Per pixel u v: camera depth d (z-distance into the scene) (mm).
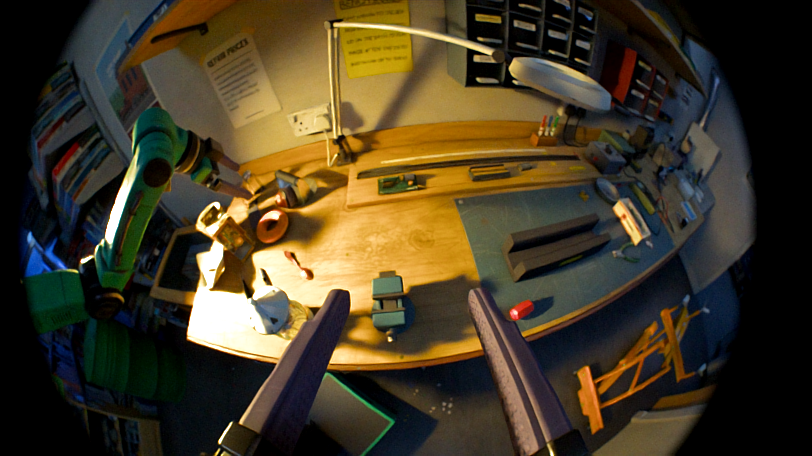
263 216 588
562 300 318
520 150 598
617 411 365
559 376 726
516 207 479
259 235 502
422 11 368
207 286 431
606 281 305
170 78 347
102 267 98
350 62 481
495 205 492
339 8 349
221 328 373
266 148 675
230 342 351
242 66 421
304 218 556
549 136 601
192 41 290
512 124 632
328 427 619
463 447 618
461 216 486
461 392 832
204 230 448
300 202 596
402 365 311
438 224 485
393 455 642
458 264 417
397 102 595
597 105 145
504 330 76
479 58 365
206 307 410
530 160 561
